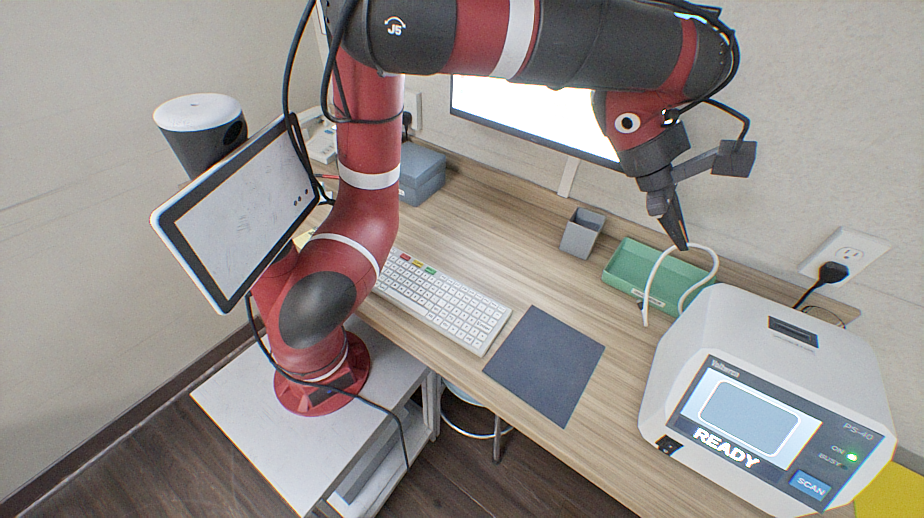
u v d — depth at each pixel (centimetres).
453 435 129.7
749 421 48.1
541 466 123.8
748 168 51.1
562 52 34.5
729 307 54.3
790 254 75.6
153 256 108.5
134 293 108.7
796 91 61.3
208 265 40.1
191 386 138.0
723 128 69.9
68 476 115.8
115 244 99.3
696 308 57.8
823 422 44.9
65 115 81.0
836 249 68.5
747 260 81.2
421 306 75.5
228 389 77.5
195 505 112.6
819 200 67.8
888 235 65.0
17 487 106.1
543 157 96.4
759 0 57.8
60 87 78.6
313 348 59.2
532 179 102.5
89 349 105.4
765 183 71.1
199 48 95.7
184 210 35.9
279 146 48.6
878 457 43.2
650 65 38.5
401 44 30.5
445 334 71.4
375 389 78.6
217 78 102.1
